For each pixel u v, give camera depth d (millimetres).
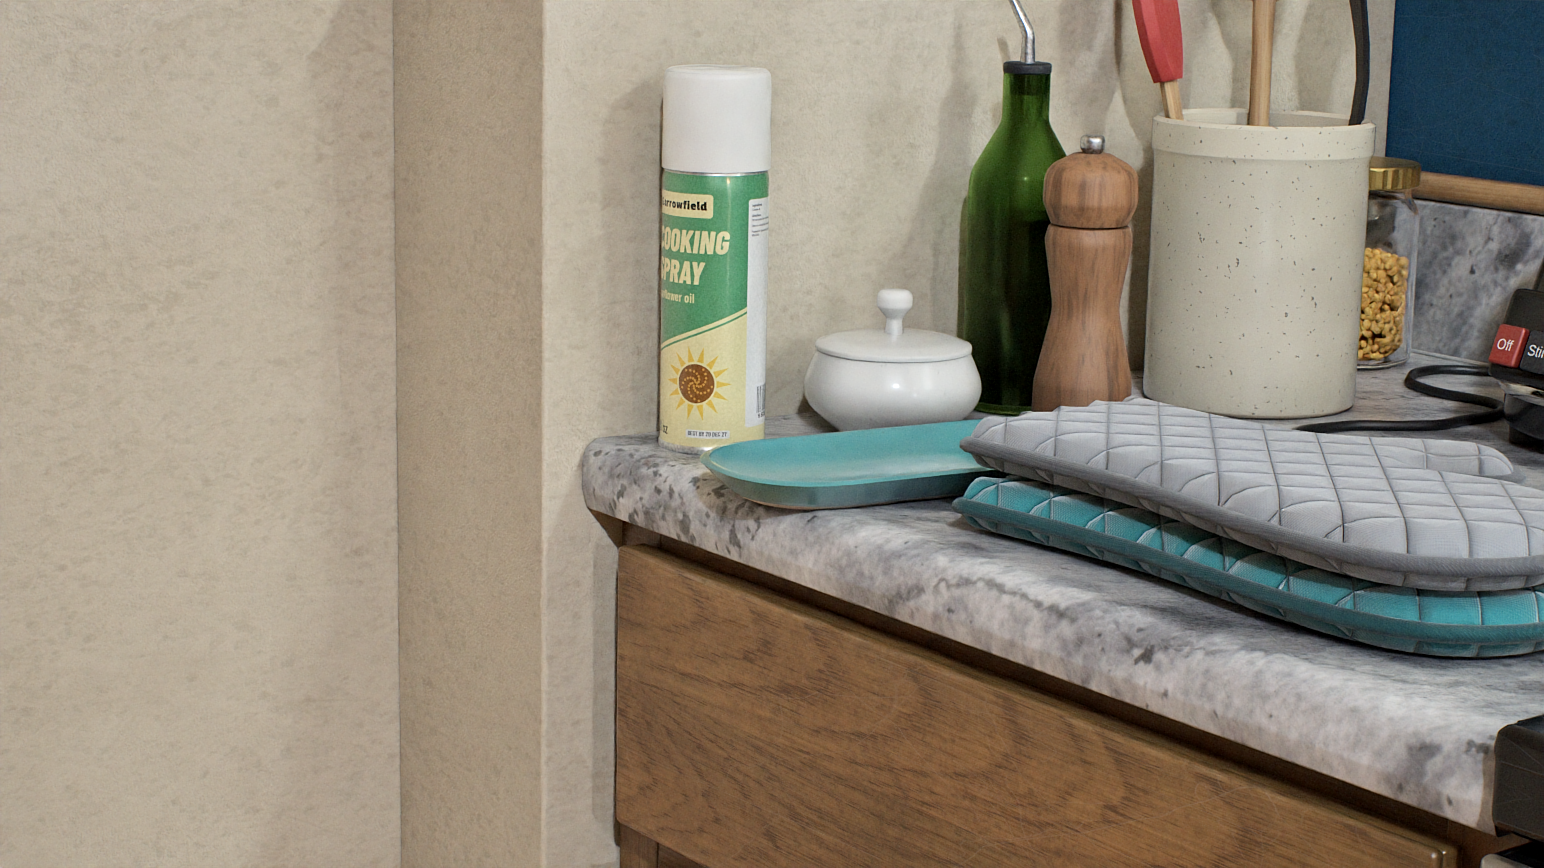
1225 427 1221
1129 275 1659
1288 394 1520
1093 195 1424
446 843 1556
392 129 1517
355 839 1585
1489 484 1114
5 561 1423
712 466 1296
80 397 1433
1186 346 1533
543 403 1417
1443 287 1730
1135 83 1633
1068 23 1592
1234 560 1114
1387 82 1771
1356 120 1556
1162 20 1552
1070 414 1244
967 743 1204
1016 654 1167
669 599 1388
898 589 1226
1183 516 1134
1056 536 1195
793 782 1316
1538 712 990
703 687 1371
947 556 1206
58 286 1414
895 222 1539
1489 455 1184
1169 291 1540
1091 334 1445
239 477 1498
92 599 1457
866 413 1426
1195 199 1515
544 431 1420
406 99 1500
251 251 1478
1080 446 1192
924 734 1228
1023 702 1170
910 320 1558
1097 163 1430
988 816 1197
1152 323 1561
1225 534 1113
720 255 1382
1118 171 1429
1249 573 1103
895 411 1422
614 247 1426
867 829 1271
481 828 1520
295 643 1537
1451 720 981
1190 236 1521
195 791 1515
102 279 1429
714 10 1438
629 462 1402
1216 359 1523
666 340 1406
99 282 1428
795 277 1502
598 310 1426
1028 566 1186
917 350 1429
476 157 1445
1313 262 1508
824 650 1283
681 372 1400
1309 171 1496
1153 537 1156
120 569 1464
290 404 1509
